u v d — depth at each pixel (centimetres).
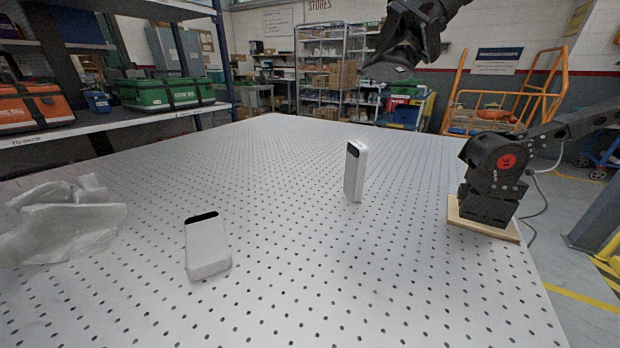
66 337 27.5
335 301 32.0
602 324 112.0
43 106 92.8
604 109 35.9
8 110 85.4
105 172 69.1
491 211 44.7
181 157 80.9
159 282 34.5
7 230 44.8
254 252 40.2
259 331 28.3
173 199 55.7
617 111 37.8
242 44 596.3
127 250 40.3
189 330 28.3
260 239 43.2
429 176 68.8
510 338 28.0
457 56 372.2
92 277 35.2
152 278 35.1
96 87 236.6
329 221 48.4
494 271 37.0
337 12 441.4
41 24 119.1
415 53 39.2
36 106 91.1
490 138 41.8
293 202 55.0
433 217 50.1
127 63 170.9
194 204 53.8
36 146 128.4
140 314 30.1
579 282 133.9
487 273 36.6
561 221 187.1
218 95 605.6
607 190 143.8
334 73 265.9
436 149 91.4
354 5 420.9
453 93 265.0
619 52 246.0
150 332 28.1
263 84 380.7
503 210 43.5
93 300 31.8
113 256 39.1
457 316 30.3
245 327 28.7
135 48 425.4
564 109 285.9
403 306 31.4
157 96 126.5
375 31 380.3
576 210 201.8
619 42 236.1
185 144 94.0
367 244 42.3
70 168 71.5
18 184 62.0
